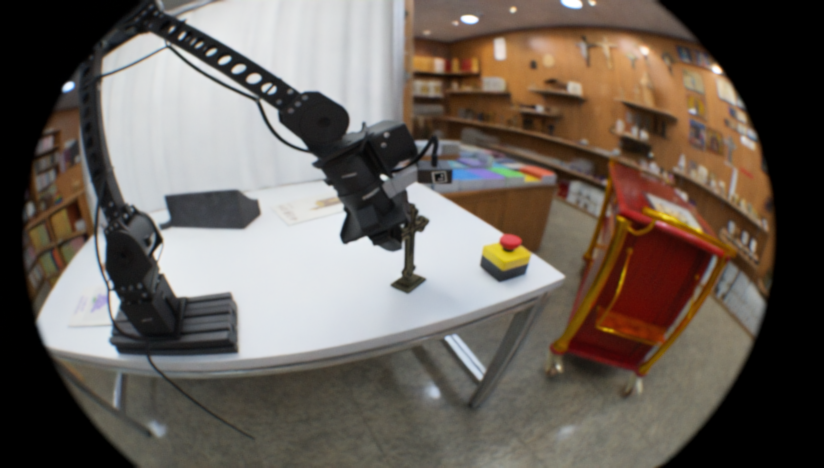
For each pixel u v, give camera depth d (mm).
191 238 654
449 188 1425
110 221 207
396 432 774
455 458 641
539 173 1665
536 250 1969
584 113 2523
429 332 427
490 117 4041
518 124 3653
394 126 332
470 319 450
